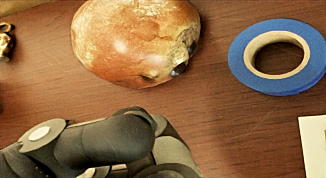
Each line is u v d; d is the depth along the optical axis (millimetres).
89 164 87
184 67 253
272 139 228
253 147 232
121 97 285
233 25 256
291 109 227
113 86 291
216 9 265
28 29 351
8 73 350
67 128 90
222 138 243
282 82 214
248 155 233
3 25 362
